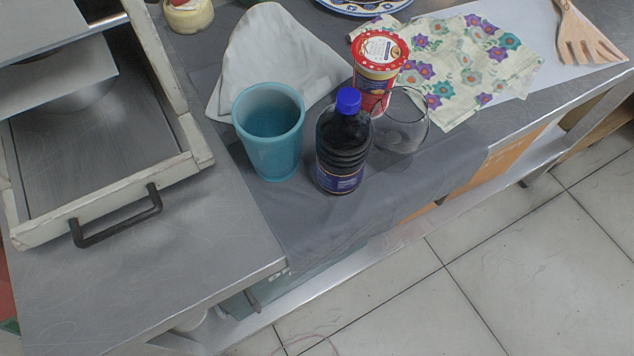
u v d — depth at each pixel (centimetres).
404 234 106.1
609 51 61.8
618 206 143.5
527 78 59.2
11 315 78.5
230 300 74.8
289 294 98.2
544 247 135.7
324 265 95.4
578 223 140.1
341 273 100.9
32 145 47.6
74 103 49.0
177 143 49.6
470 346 120.3
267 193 49.6
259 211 48.5
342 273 100.9
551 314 124.9
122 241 46.5
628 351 119.5
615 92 99.3
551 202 144.0
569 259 133.7
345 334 121.8
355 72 48.7
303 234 46.7
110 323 42.0
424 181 50.6
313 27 64.0
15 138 48.1
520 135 57.5
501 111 56.3
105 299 43.2
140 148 47.6
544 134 121.3
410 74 58.8
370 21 62.1
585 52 61.5
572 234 138.1
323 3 63.9
